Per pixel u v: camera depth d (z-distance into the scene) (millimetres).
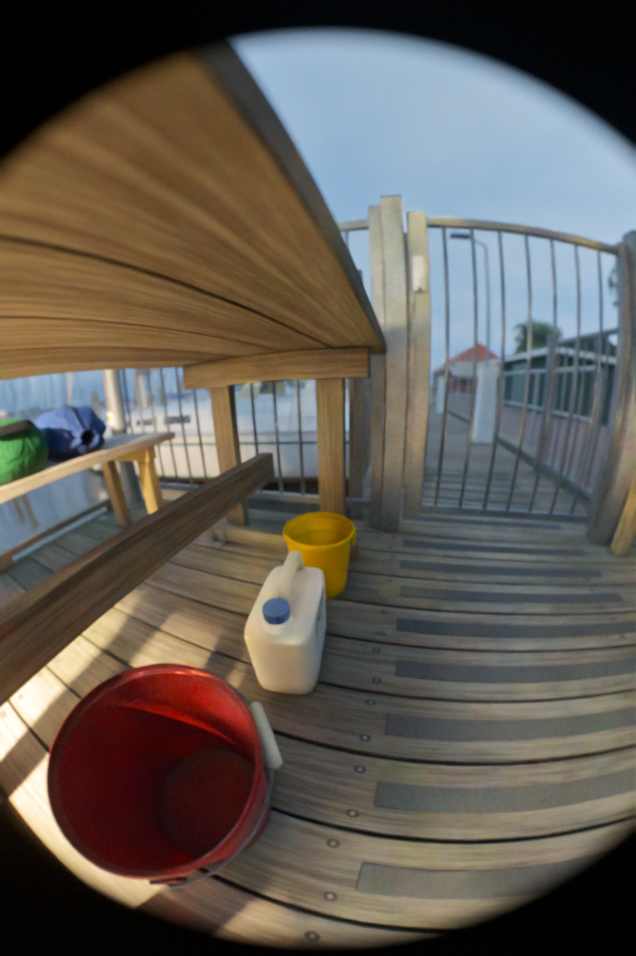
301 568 641
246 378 843
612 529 884
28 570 815
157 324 324
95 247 110
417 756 366
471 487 1632
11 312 140
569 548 925
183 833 222
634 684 354
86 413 757
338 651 620
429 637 639
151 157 58
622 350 674
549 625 599
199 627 681
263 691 514
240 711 275
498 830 209
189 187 85
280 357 792
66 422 690
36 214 60
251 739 280
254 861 201
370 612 742
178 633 653
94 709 239
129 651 571
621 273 563
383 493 1124
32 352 272
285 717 457
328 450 907
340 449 895
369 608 757
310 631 470
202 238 137
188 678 315
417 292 847
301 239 156
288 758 377
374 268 842
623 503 853
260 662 473
